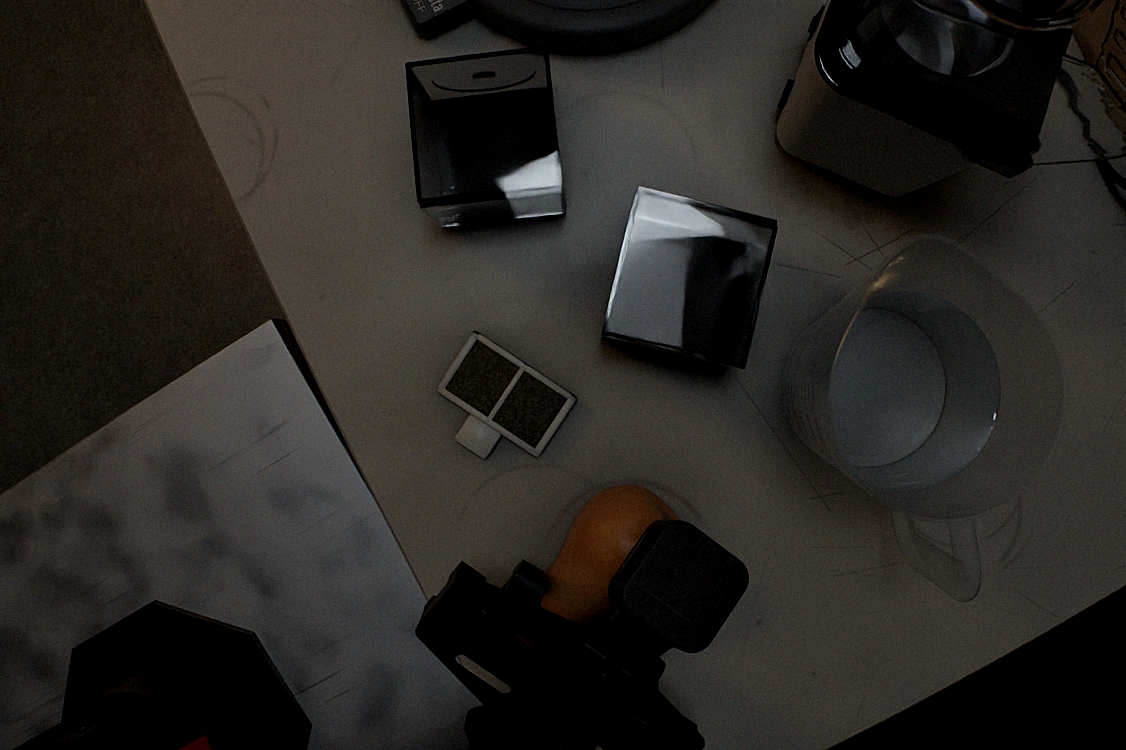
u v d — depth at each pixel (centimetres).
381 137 59.0
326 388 59.3
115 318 140.6
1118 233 57.9
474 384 57.9
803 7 58.2
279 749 72.2
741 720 59.0
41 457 141.2
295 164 59.2
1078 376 58.1
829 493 58.7
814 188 58.4
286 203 59.2
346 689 72.8
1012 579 58.4
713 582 42.5
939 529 58.5
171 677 68.9
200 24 59.2
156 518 73.0
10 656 73.6
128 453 73.0
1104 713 67.9
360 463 59.3
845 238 58.4
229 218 139.9
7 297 141.0
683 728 47.2
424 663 72.7
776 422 58.7
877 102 41.8
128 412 73.0
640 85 58.6
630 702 46.9
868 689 58.8
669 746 47.5
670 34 58.5
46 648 73.5
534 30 55.2
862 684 58.8
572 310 58.9
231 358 72.7
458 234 59.0
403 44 58.9
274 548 72.8
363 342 59.2
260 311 140.0
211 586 73.0
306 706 72.9
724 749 59.0
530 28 55.1
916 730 81.3
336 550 72.7
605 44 56.6
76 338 140.8
